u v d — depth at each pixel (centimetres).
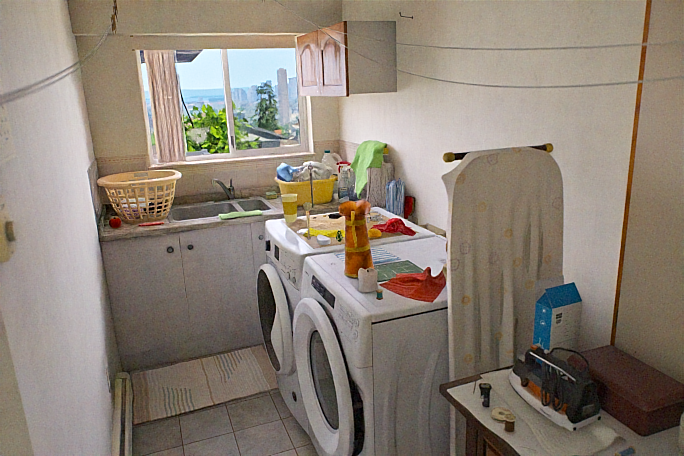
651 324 162.1
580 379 141.9
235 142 386.5
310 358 228.6
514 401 157.5
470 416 153.4
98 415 206.6
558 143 193.2
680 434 135.0
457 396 161.7
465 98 243.8
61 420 139.8
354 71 293.8
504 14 211.6
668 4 144.1
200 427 272.4
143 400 296.4
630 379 148.2
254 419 277.3
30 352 117.9
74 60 301.4
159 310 322.7
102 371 236.8
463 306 176.8
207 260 326.6
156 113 352.2
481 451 154.3
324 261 225.3
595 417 145.4
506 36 212.1
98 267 278.4
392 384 180.8
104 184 306.5
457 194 168.0
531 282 185.4
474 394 162.3
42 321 133.6
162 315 324.1
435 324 182.4
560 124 191.1
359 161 338.3
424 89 277.0
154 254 313.9
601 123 174.2
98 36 329.6
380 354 176.7
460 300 175.6
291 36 367.2
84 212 250.8
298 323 224.5
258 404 290.3
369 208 201.1
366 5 329.4
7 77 132.0
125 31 321.2
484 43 225.7
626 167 167.4
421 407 188.2
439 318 182.4
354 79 294.9
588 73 176.5
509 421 142.6
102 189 350.0
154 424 276.2
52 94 201.8
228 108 378.7
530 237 182.4
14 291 111.7
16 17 153.5
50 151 179.9
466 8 234.4
